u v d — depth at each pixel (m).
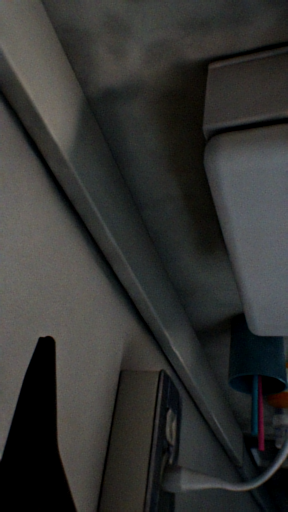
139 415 0.414
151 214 0.470
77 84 0.350
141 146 0.399
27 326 0.303
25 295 0.303
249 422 0.979
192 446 0.694
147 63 0.335
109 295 0.435
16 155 0.305
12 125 0.303
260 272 0.345
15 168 0.303
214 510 0.807
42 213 0.331
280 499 1.625
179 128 0.378
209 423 0.787
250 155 0.260
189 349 0.627
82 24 0.318
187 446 0.667
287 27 0.302
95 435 0.387
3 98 0.296
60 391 0.337
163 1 0.299
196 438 0.722
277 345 0.578
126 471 0.390
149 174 0.424
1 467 0.059
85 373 0.377
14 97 0.288
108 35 0.322
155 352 0.556
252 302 0.381
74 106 0.342
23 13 0.285
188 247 0.507
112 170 0.405
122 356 0.456
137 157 0.409
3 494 0.055
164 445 0.415
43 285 0.325
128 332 0.476
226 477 0.937
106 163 0.393
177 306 0.583
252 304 0.384
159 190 0.440
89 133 0.364
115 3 0.304
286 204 0.283
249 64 0.304
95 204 0.365
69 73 0.338
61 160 0.327
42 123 0.302
